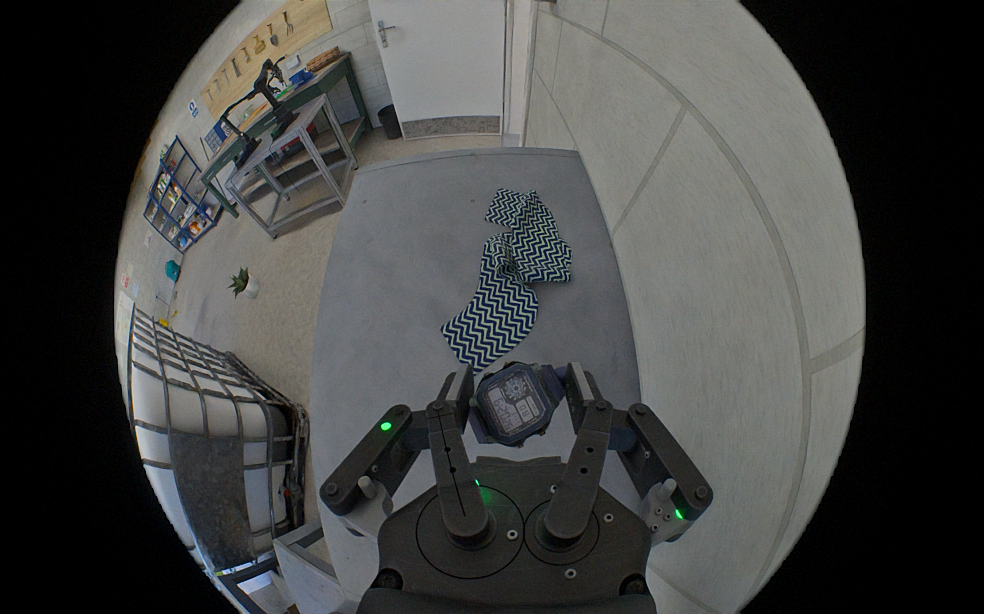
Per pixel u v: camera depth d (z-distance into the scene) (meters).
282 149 1.440
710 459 0.118
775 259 0.069
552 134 0.531
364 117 1.672
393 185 0.364
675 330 0.195
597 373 0.264
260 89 0.484
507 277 0.282
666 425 0.195
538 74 0.537
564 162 0.379
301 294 1.290
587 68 0.266
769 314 0.078
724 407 0.117
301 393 1.085
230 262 1.440
